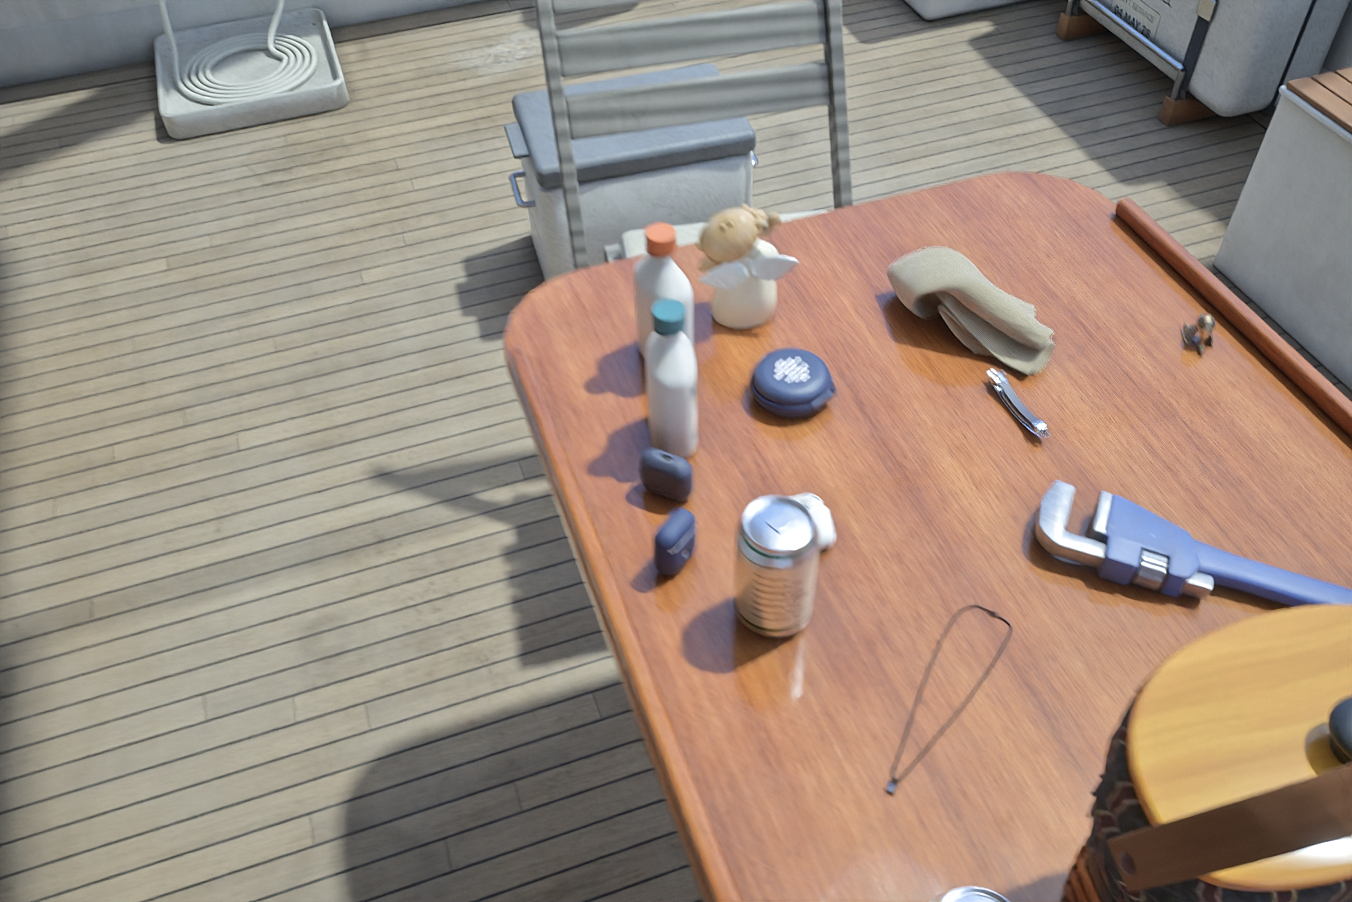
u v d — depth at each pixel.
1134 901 0.628
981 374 1.168
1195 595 0.965
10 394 2.260
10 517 2.042
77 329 2.390
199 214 2.660
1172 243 1.272
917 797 0.859
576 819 1.632
